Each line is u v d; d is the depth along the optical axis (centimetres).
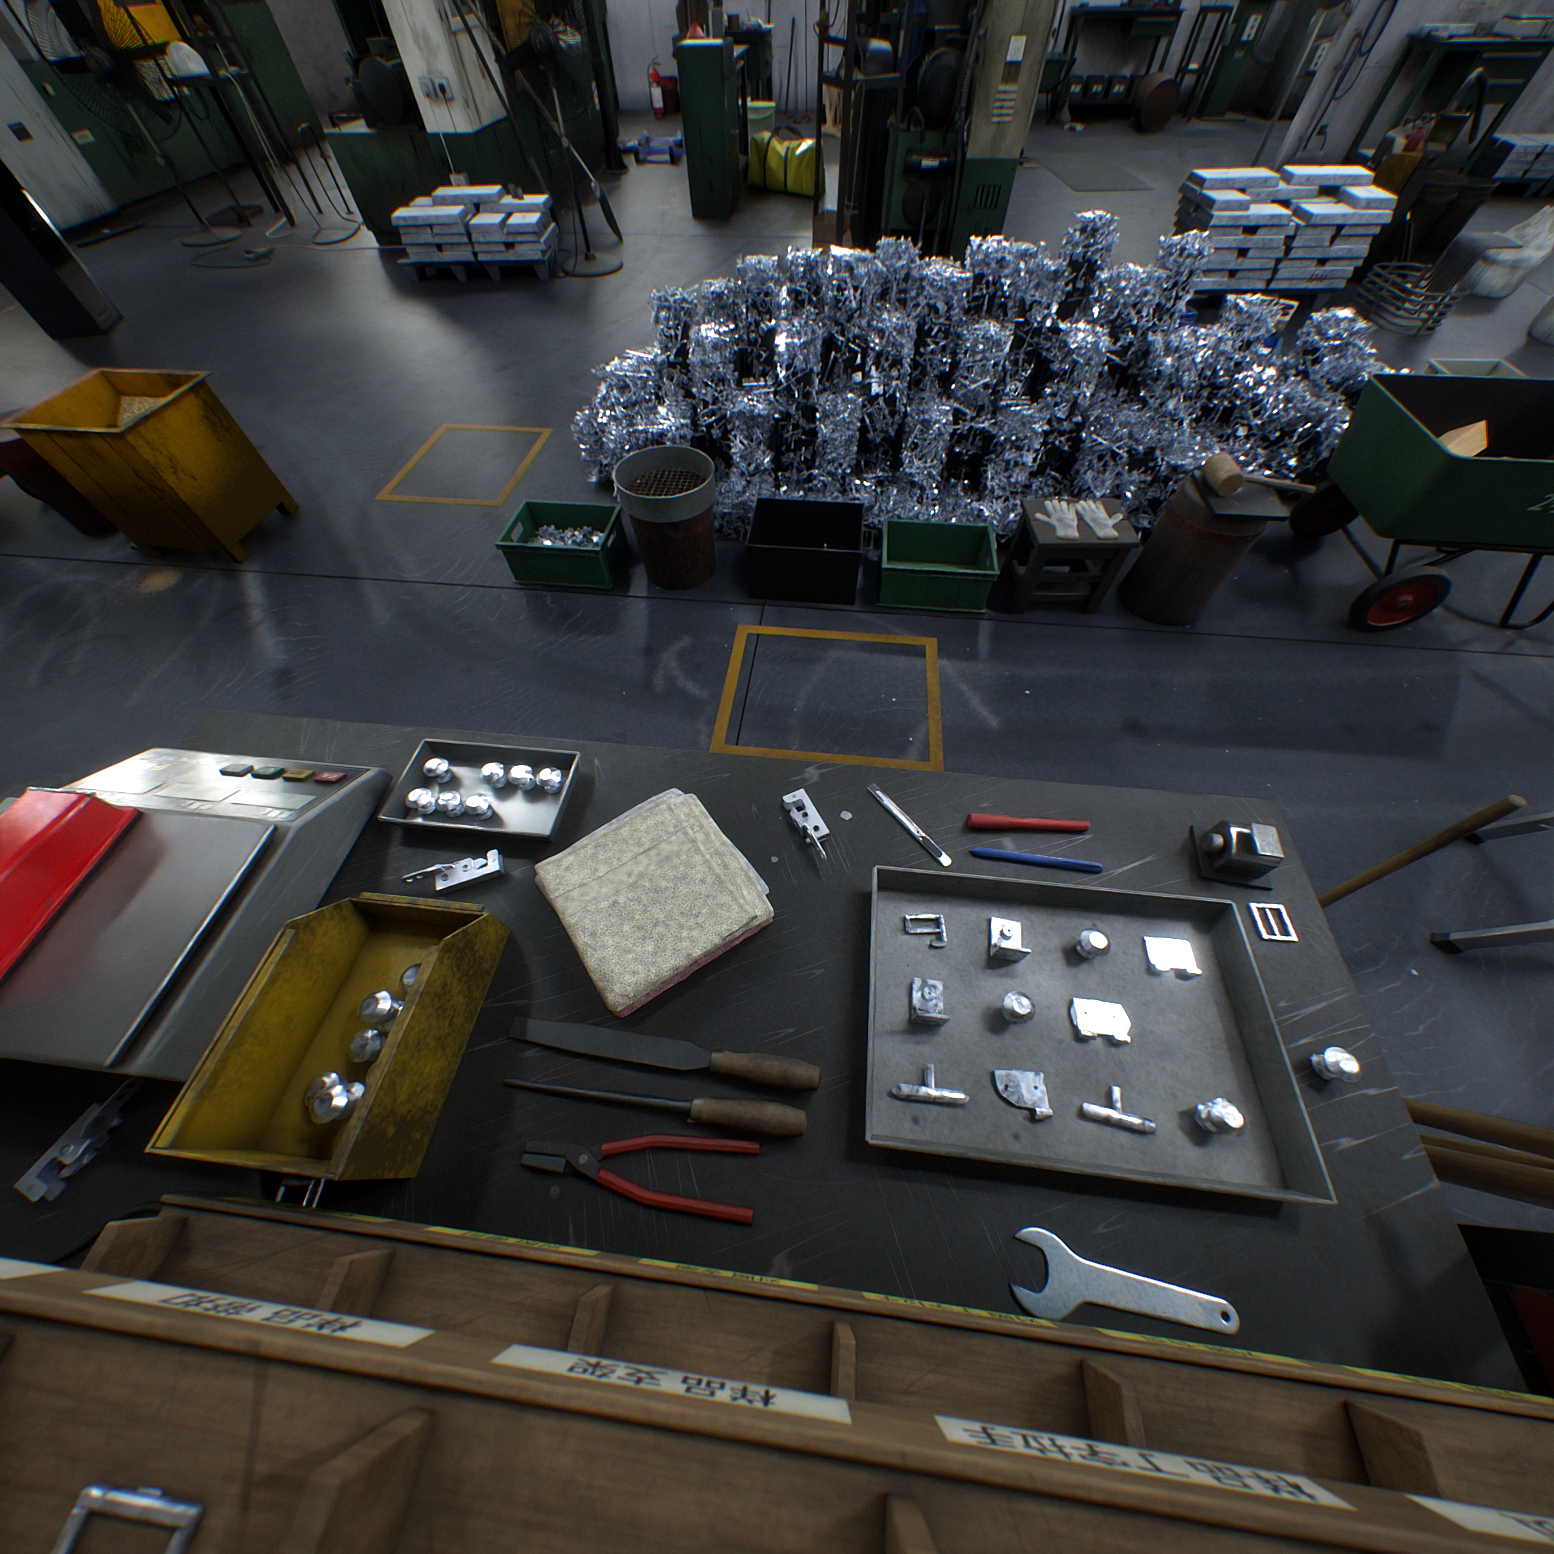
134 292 406.6
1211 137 645.8
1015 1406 34.9
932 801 67.4
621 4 719.9
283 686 190.7
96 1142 48.5
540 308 379.1
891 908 60.0
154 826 54.3
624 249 446.9
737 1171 47.6
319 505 251.1
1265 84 698.1
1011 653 194.8
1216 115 697.6
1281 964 56.4
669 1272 38.2
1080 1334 36.3
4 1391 19.2
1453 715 177.3
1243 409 226.9
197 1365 19.5
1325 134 510.7
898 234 459.3
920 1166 47.6
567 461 269.2
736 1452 18.3
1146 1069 51.3
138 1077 50.3
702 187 478.8
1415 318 327.8
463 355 338.5
